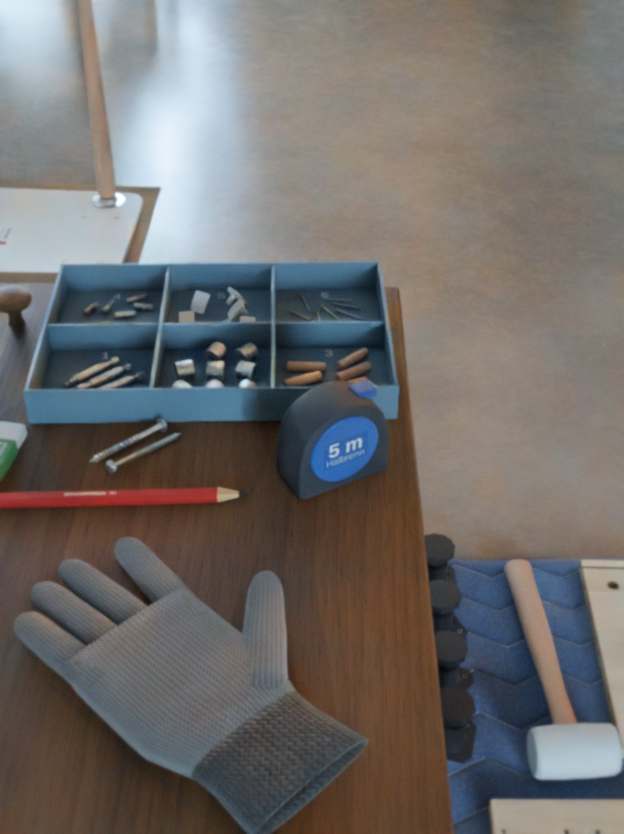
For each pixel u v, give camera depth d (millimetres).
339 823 571
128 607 663
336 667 650
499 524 1542
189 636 641
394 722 620
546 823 1157
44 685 639
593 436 1694
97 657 630
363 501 762
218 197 2298
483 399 1765
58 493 756
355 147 2490
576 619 1399
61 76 2805
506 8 3232
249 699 601
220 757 572
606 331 1919
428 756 603
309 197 2300
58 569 701
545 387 1791
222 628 649
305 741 577
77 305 946
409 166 2417
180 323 883
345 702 631
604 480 1615
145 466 789
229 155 2454
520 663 1344
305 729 584
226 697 602
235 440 813
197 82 2780
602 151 2482
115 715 601
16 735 612
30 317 939
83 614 659
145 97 2704
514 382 1801
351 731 586
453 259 2107
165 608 660
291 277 961
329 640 666
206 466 790
